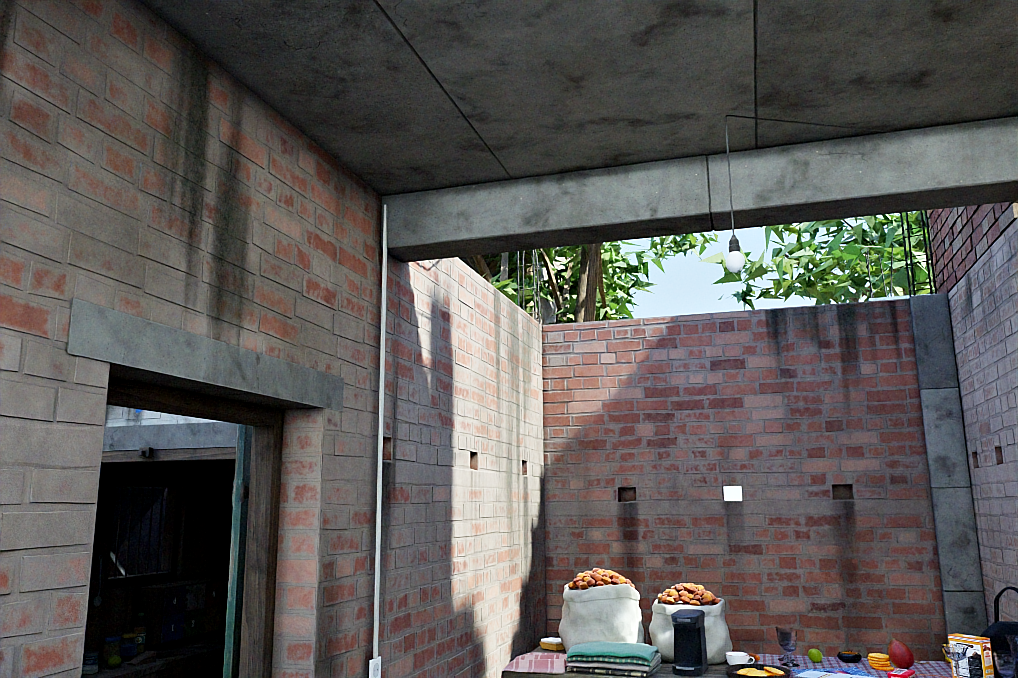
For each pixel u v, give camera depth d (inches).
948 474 193.50
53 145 70.33
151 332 80.13
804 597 200.13
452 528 155.38
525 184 126.85
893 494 198.64
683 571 209.63
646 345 223.67
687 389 218.17
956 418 195.29
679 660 144.71
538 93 101.34
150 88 82.52
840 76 97.76
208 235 89.95
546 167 123.80
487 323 185.00
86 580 70.50
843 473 202.93
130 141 79.23
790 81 98.84
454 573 154.75
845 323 209.43
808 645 197.76
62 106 71.42
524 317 216.51
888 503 198.60
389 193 133.65
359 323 123.89
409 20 85.75
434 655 142.94
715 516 209.87
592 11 84.46
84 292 72.49
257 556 107.76
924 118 108.73
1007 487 164.19
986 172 107.42
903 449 199.90
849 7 84.03
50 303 68.93
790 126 110.76
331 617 109.88
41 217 68.62
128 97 79.42
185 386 90.49
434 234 129.87
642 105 104.65
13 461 64.39
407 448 137.57
